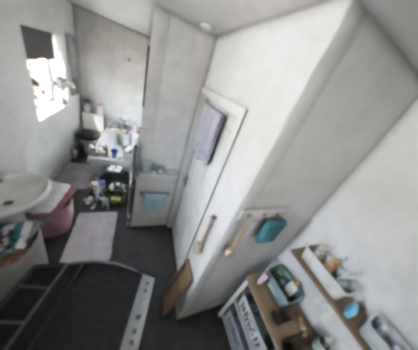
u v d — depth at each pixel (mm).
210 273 1226
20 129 1687
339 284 947
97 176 2650
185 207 1928
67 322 881
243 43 958
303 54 579
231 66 1068
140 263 1899
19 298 897
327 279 969
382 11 471
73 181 2580
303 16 594
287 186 894
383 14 480
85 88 3109
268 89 726
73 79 2708
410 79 729
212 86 1339
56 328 851
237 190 871
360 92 671
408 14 448
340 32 497
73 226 1984
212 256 1074
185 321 1589
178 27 1233
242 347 1338
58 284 997
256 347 1215
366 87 666
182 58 1353
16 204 1350
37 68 2147
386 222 891
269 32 757
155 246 2132
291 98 608
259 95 779
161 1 1046
